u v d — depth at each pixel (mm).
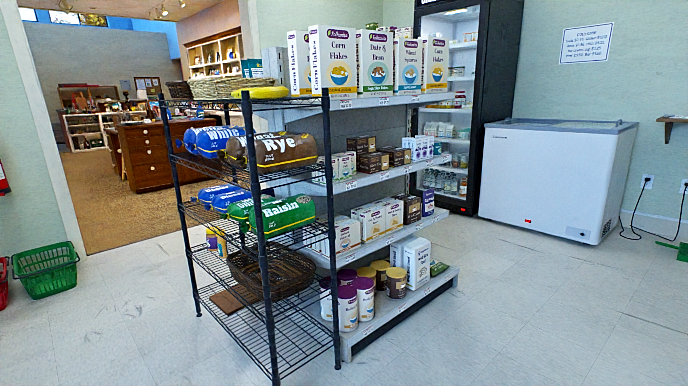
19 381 1583
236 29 6457
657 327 1767
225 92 1287
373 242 1698
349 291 1587
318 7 3668
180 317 1973
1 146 2299
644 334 1722
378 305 1775
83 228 3356
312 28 1301
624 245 2623
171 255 2728
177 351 1716
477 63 2847
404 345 1696
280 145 1227
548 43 3069
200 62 8210
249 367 1599
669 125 2495
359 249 1631
